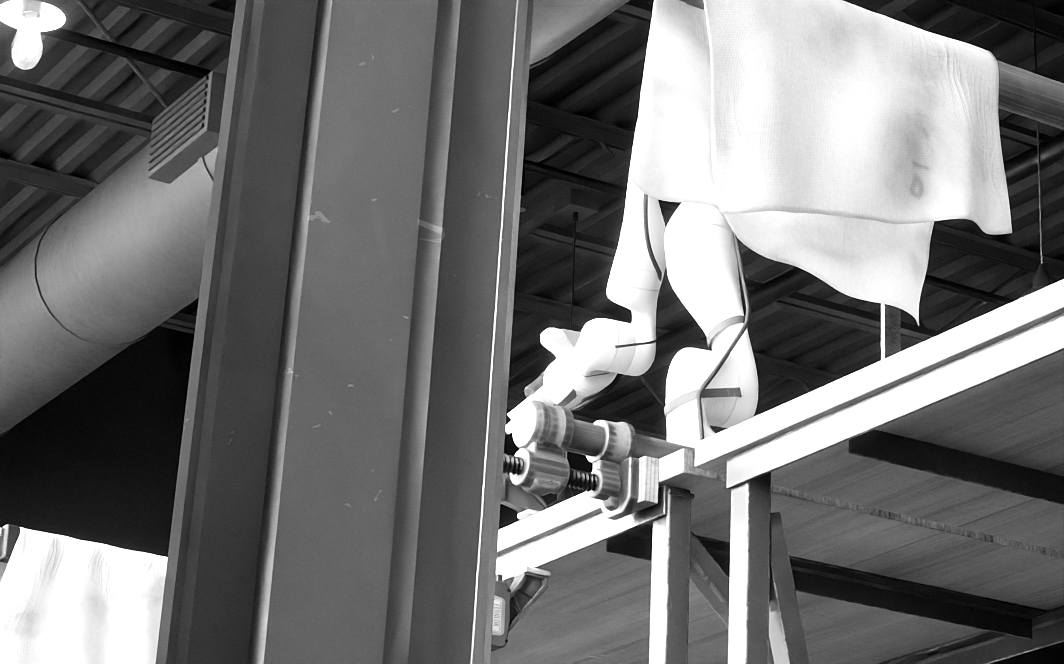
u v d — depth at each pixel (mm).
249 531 399
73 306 8621
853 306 11161
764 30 1935
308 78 432
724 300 3573
